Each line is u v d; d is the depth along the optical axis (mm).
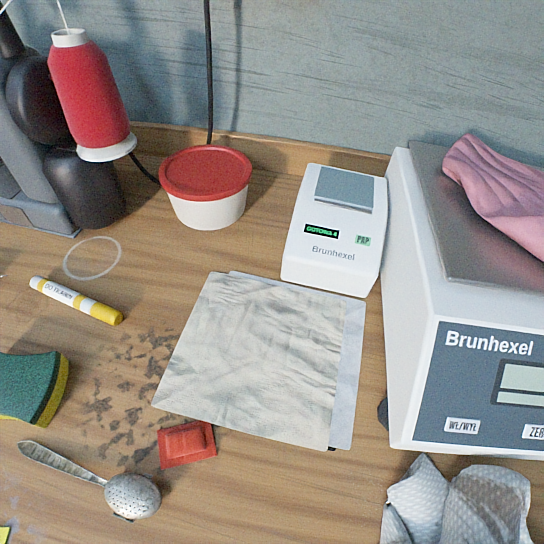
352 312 367
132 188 480
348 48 381
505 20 324
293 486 254
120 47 412
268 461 265
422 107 425
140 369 306
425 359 238
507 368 236
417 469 262
